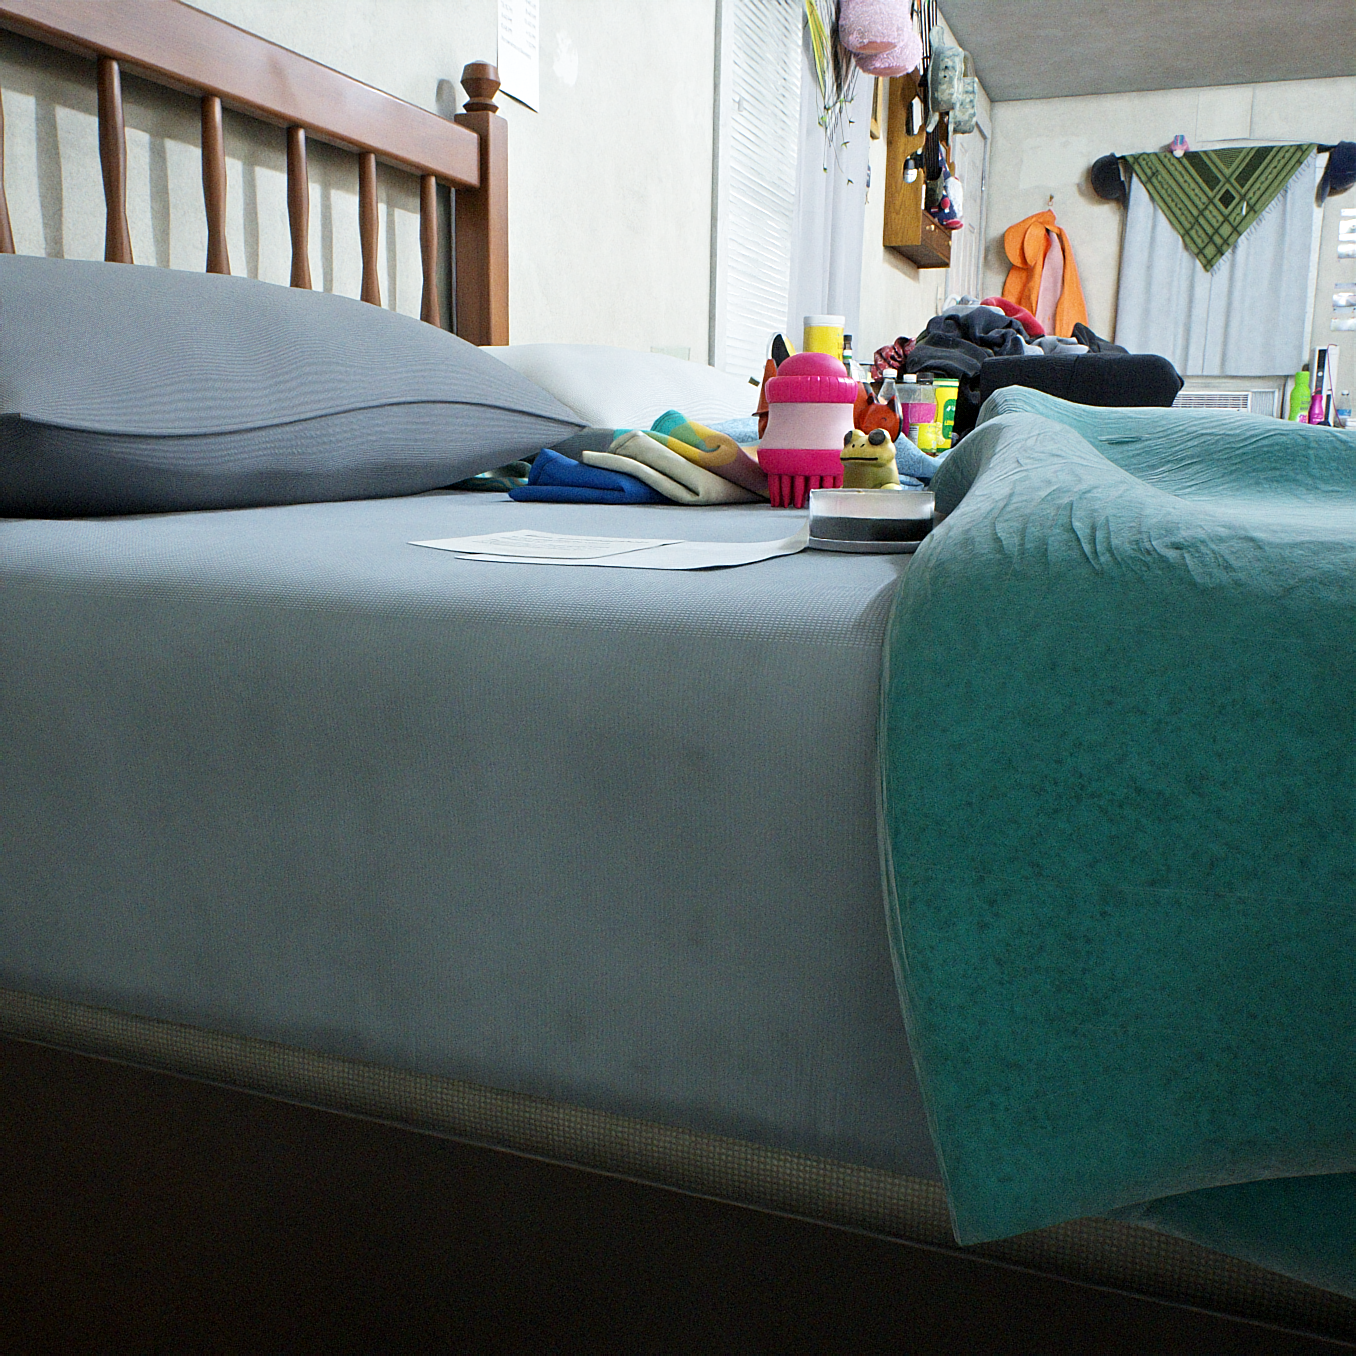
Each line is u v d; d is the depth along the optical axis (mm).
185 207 1442
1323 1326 374
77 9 1201
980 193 6540
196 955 494
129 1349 517
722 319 3061
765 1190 431
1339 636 329
